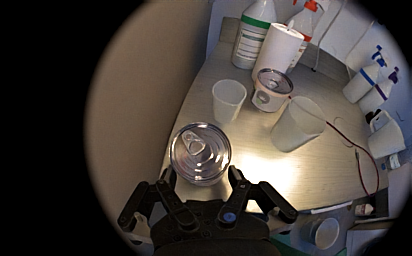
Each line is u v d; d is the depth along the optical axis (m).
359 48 0.334
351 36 0.304
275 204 0.098
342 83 0.500
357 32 0.279
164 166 0.174
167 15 0.119
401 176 0.656
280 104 0.262
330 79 0.482
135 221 0.050
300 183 0.224
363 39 0.292
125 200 0.109
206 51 0.440
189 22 0.202
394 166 0.266
